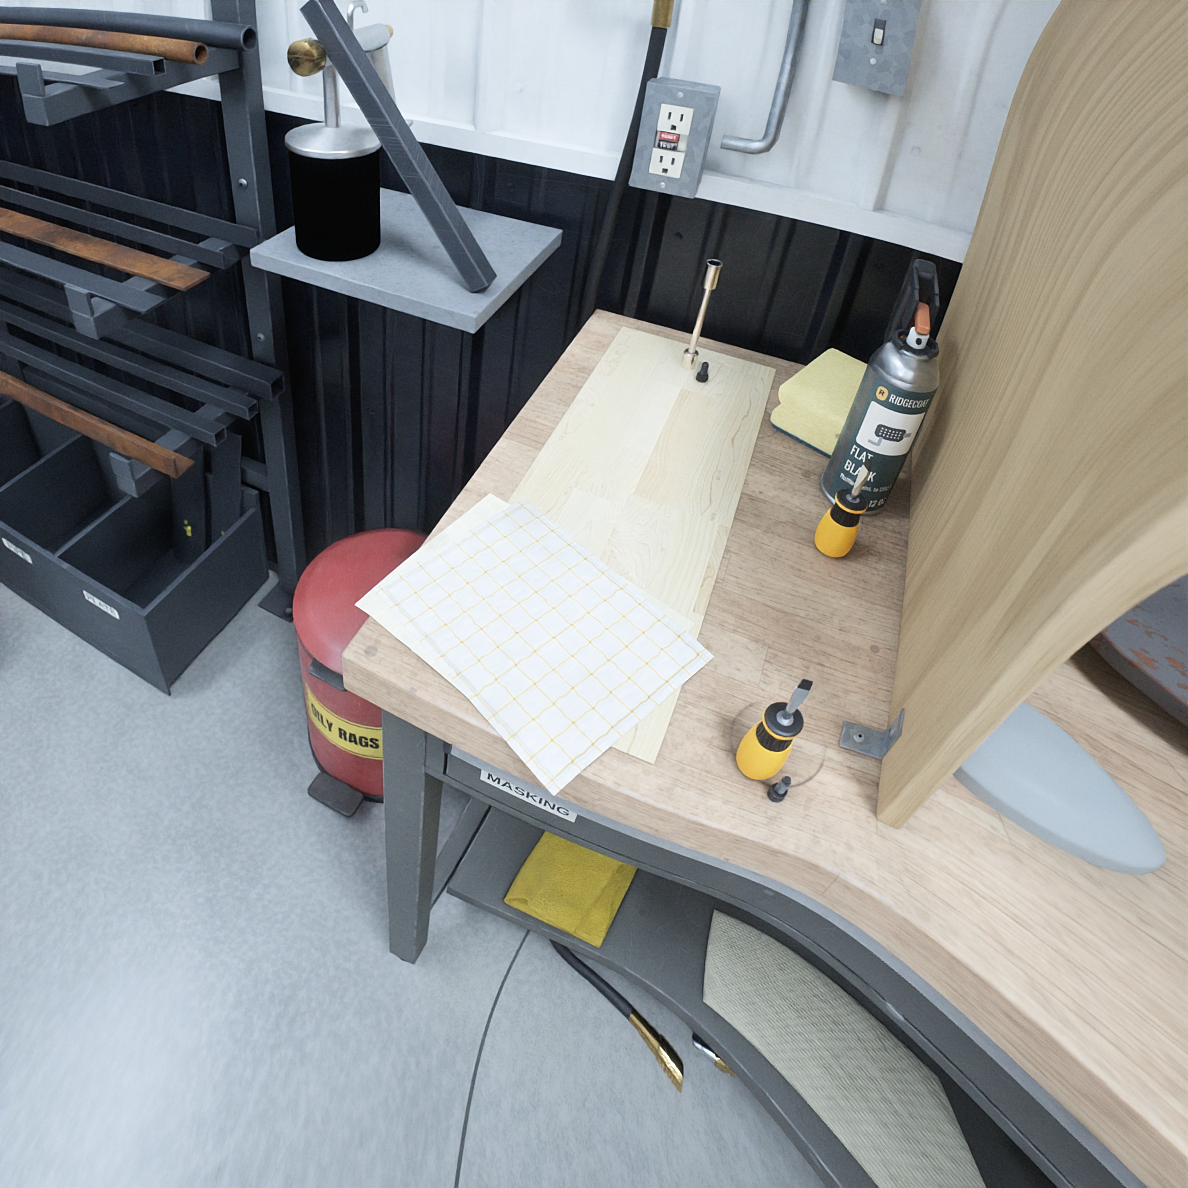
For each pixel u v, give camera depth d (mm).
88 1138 949
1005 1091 481
